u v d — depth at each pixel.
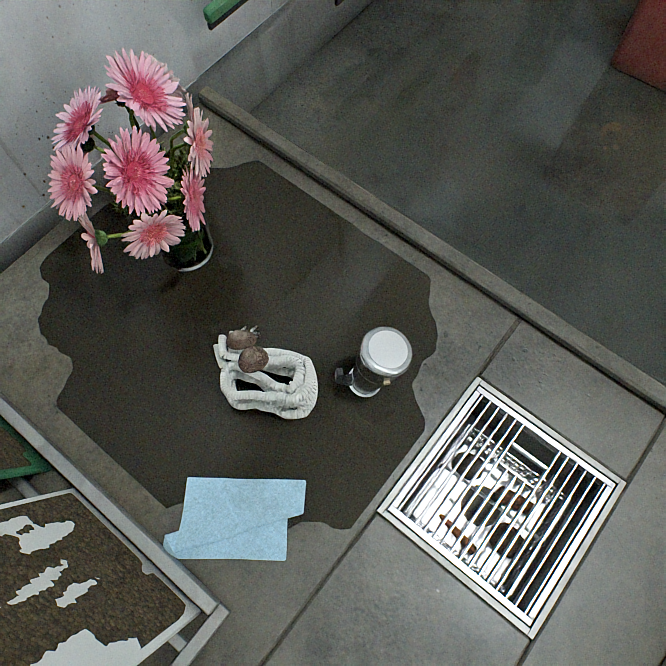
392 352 1.010
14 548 0.851
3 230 1.267
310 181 1.367
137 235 0.963
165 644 0.996
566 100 1.743
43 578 0.837
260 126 1.393
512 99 1.746
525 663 0.983
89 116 0.914
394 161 1.659
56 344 1.210
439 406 1.155
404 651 0.990
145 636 0.865
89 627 0.810
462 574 1.037
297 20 1.650
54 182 0.928
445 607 1.016
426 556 1.048
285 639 0.998
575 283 1.506
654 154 1.664
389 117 1.721
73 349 1.205
